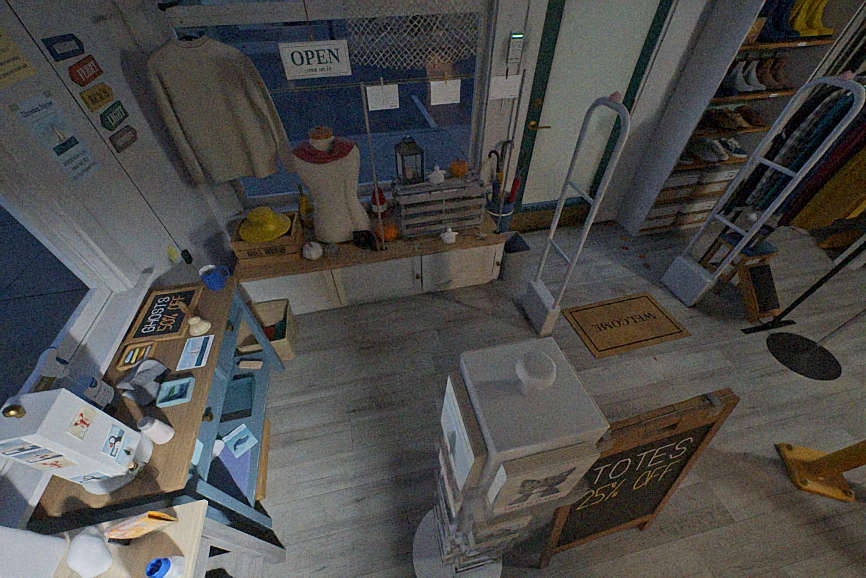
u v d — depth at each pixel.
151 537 0.872
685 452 1.146
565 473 0.376
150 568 0.769
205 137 1.829
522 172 2.705
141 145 1.713
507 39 2.009
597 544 1.488
